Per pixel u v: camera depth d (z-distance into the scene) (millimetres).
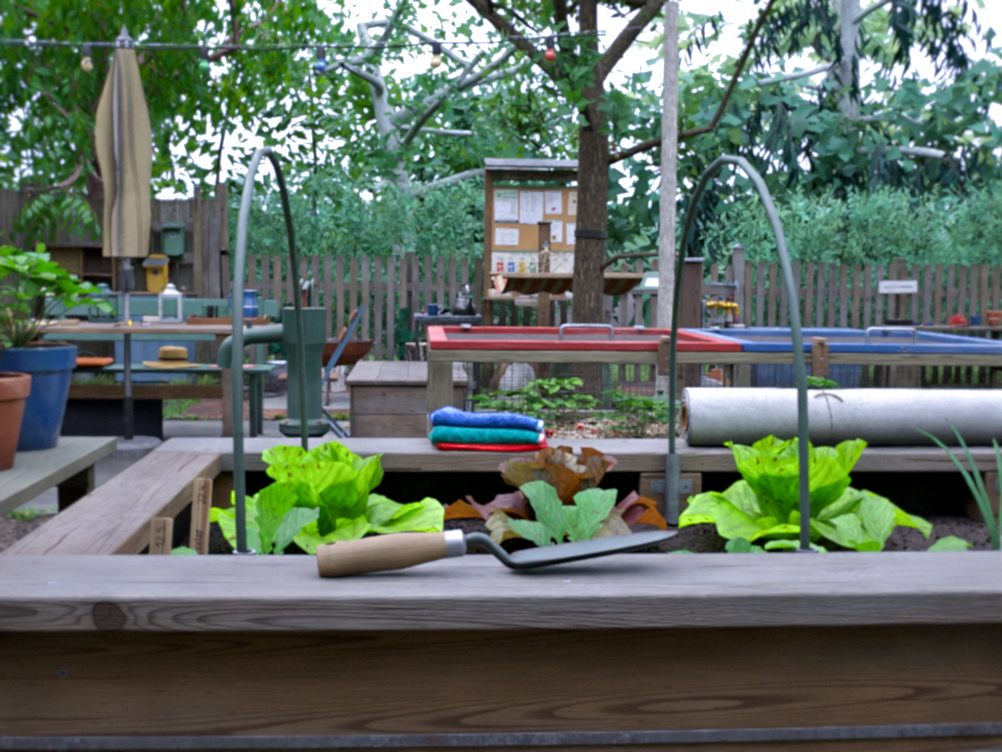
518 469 1493
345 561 982
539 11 7649
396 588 956
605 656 983
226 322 6867
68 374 1673
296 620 931
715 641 988
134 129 6677
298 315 1621
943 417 1769
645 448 1748
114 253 6650
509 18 6449
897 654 1000
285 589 948
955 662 1004
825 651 995
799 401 1105
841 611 960
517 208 10838
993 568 1039
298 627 932
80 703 957
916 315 11340
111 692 958
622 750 991
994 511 1757
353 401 5237
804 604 958
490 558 1061
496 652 976
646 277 6152
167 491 1367
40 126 9777
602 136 6333
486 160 10756
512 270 10855
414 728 977
